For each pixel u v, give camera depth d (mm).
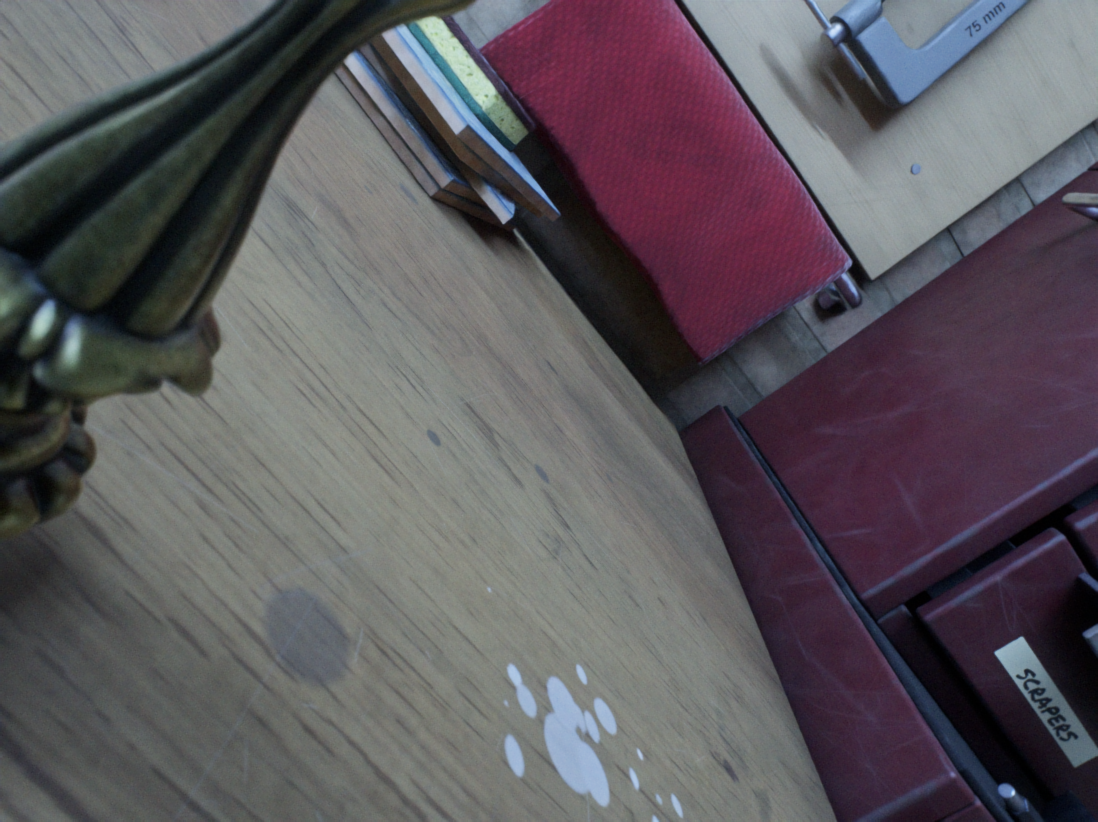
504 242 503
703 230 563
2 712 59
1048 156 608
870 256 610
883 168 587
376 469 141
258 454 112
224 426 109
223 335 125
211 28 237
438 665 117
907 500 401
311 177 226
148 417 97
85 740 63
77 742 63
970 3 534
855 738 291
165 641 77
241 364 124
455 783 101
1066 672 359
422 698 108
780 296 579
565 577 190
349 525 121
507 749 118
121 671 70
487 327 297
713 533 456
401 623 115
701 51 532
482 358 259
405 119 366
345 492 126
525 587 165
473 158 376
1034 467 355
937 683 381
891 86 532
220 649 82
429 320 235
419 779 96
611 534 254
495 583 153
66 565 73
